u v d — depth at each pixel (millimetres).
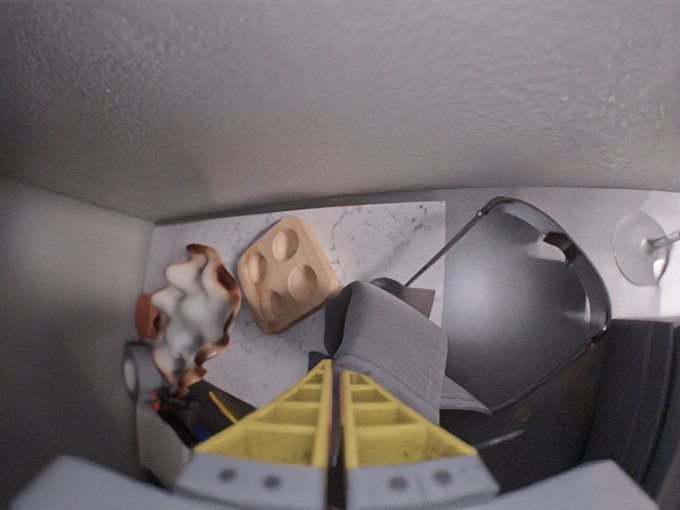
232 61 114
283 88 138
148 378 413
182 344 355
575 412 154
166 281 469
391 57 109
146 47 94
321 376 104
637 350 104
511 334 201
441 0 72
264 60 115
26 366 258
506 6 65
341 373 105
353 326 147
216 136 193
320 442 58
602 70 73
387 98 140
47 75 86
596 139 122
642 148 108
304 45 105
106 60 94
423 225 256
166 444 388
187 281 380
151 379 418
